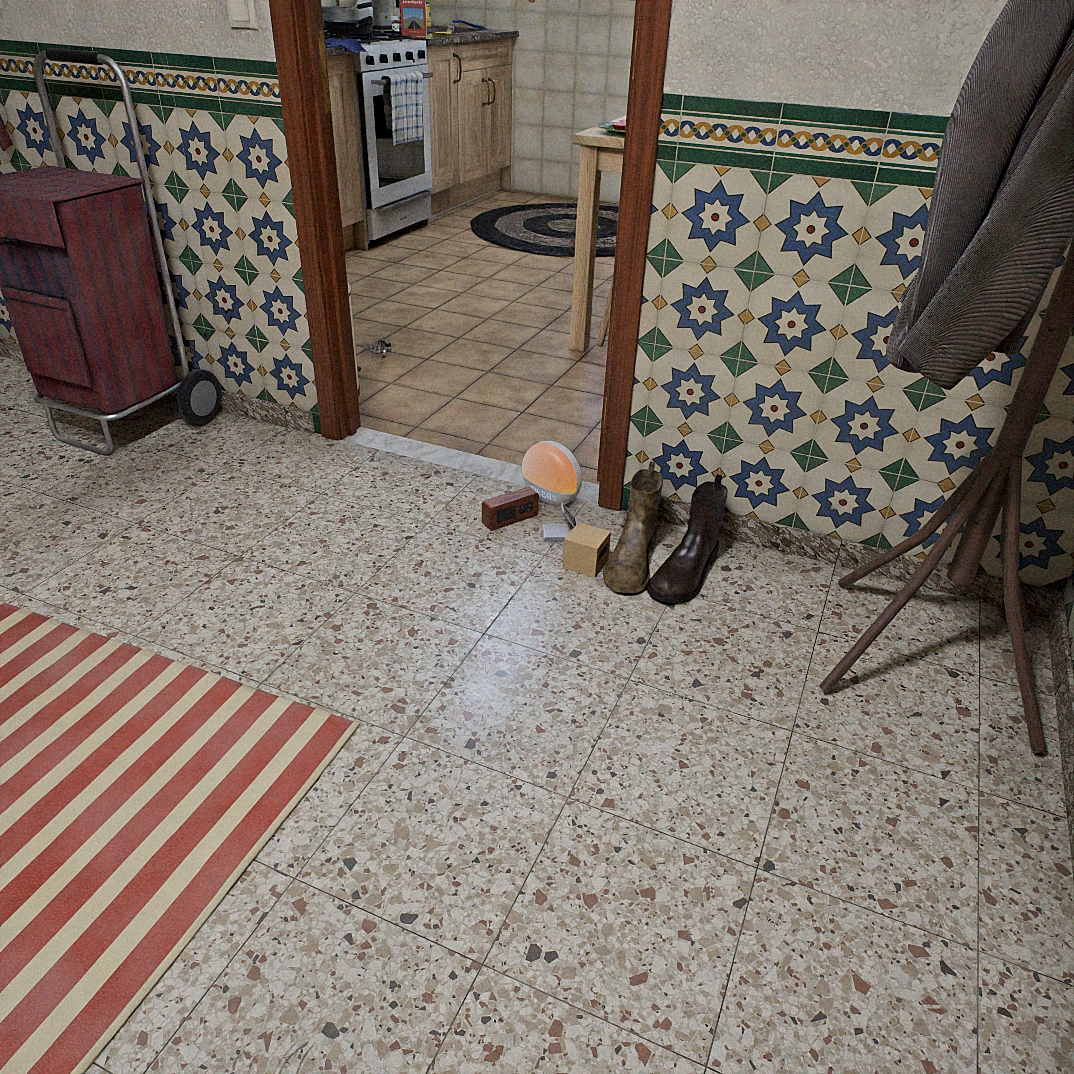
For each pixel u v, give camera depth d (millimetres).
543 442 2241
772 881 1349
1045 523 1841
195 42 2094
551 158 5378
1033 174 1134
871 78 1566
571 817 1441
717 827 1432
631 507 2039
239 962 1215
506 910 1294
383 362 3076
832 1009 1184
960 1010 1188
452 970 1214
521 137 5389
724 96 1679
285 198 2215
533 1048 1129
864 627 1890
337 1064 1106
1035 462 1787
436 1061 1112
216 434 2570
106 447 2481
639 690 1702
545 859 1371
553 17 4960
